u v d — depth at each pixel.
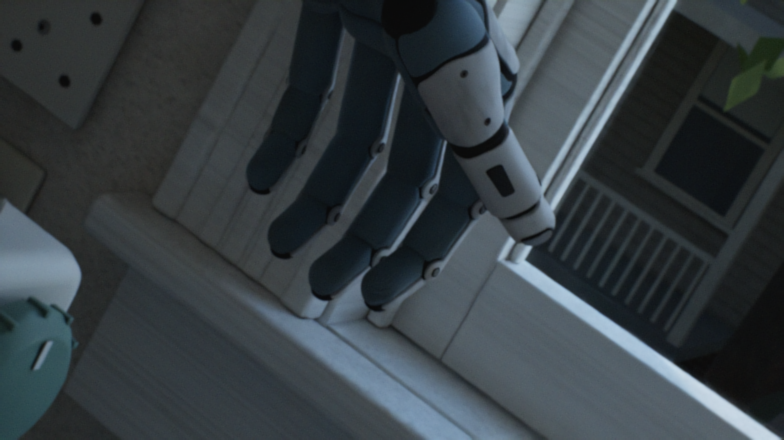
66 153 1.160
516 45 1.074
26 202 1.166
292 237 0.622
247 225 1.082
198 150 1.093
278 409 1.077
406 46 0.546
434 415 1.039
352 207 1.050
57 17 1.134
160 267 1.072
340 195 0.635
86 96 1.126
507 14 1.040
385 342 1.105
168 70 1.127
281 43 1.074
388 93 0.627
